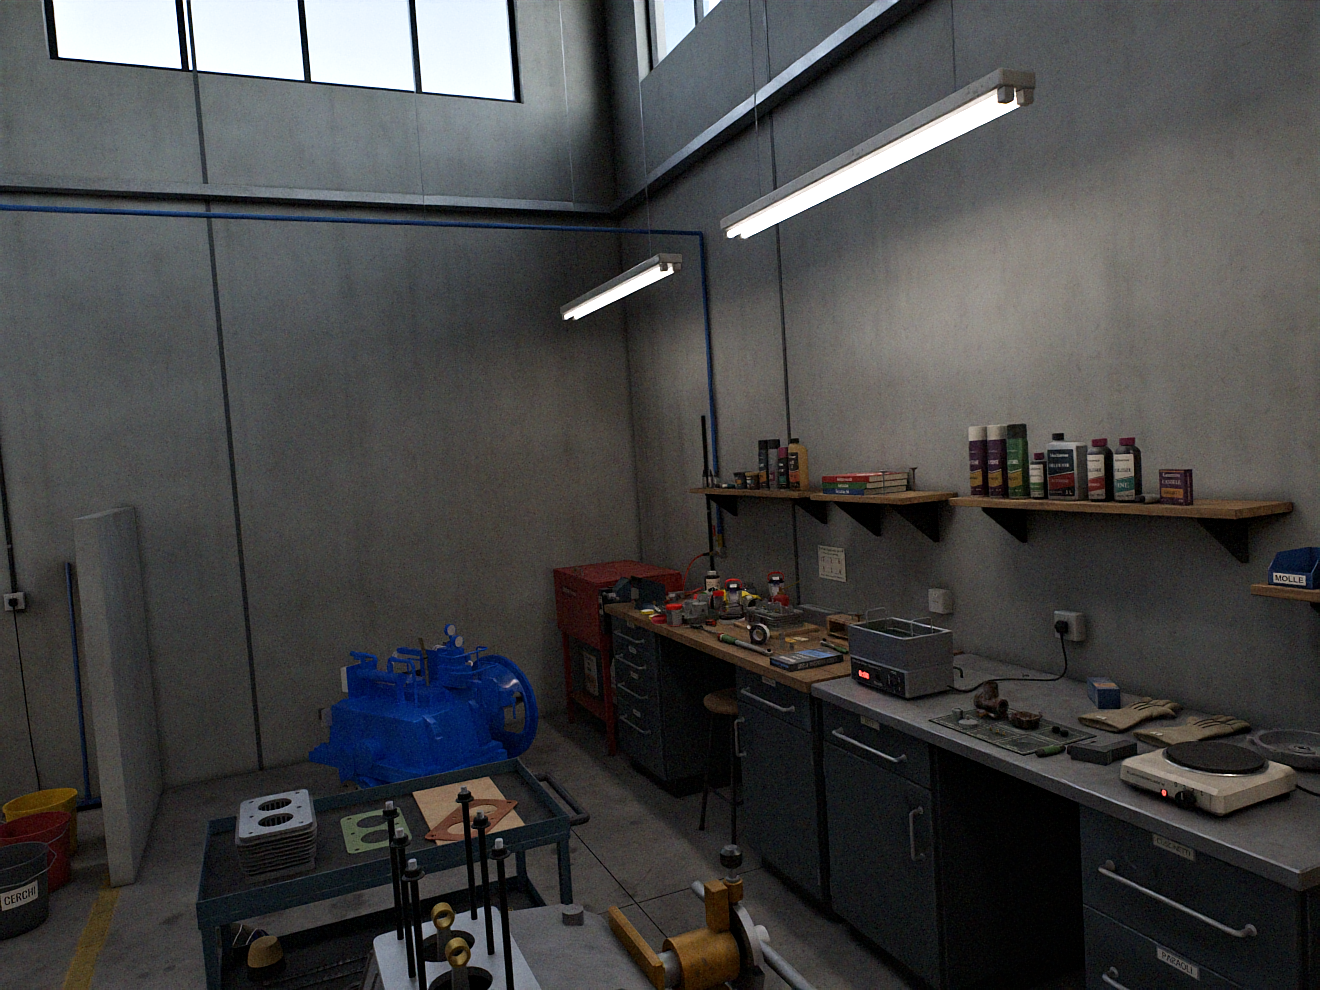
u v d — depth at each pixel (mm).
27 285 4811
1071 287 2845
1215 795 1866
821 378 4130
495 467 5858
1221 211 2392
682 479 5576
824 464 4167
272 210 5282
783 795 3392
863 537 3943
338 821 2318
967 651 3412
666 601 4882
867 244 3747
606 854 3929
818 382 4155
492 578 5872
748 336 4697
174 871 4045
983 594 3310
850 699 2901
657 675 4431
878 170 2831
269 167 5268
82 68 4883
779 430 4498
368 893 3716
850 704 2900
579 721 5885
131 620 4554
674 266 4202
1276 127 2249
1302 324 2233
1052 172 2873
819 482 4216
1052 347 2932
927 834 2643
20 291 4799
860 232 3782
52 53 4893
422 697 4322
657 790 4620
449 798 2414
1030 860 2768
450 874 3838
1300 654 2305
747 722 3604
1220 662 2502
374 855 2103
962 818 2654
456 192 5707
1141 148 2586
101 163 4931
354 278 5476
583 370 6082
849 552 4047
